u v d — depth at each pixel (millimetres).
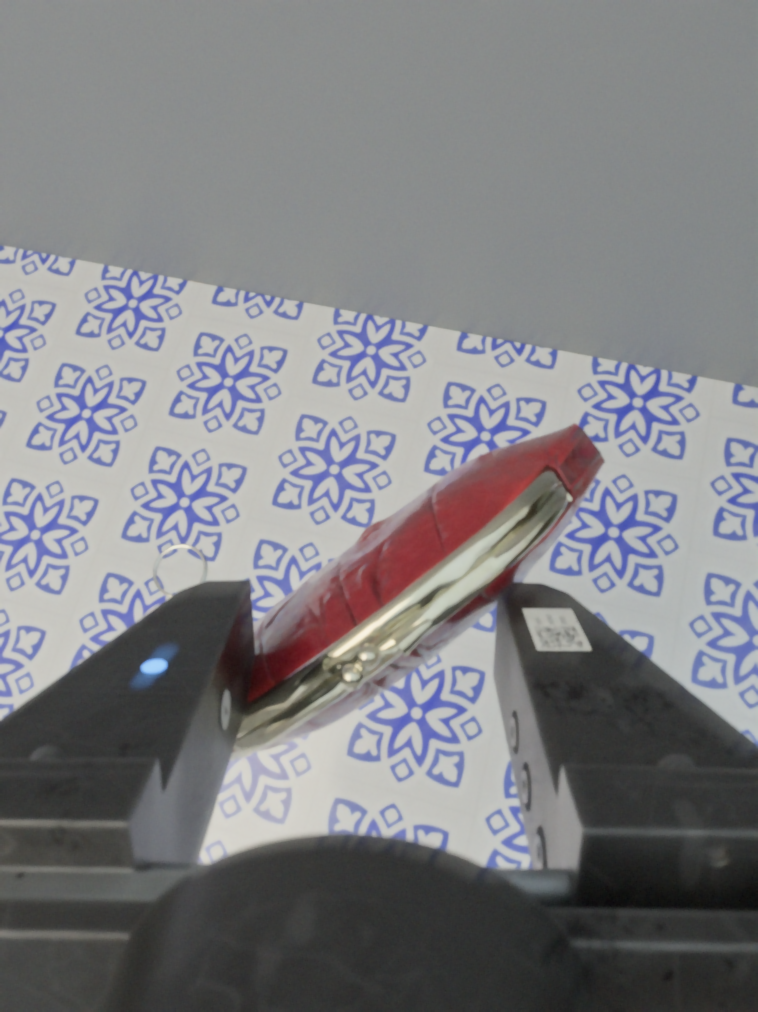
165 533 464
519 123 324
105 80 366
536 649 150
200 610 165
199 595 172
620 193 346
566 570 434
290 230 438
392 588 169
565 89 303
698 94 289
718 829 97
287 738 185
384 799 404
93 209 472
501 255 408
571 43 284
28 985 93
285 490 466
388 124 344
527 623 159
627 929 90
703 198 335
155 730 126
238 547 457
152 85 361
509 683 159
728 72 278
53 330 519
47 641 449
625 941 89
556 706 132
